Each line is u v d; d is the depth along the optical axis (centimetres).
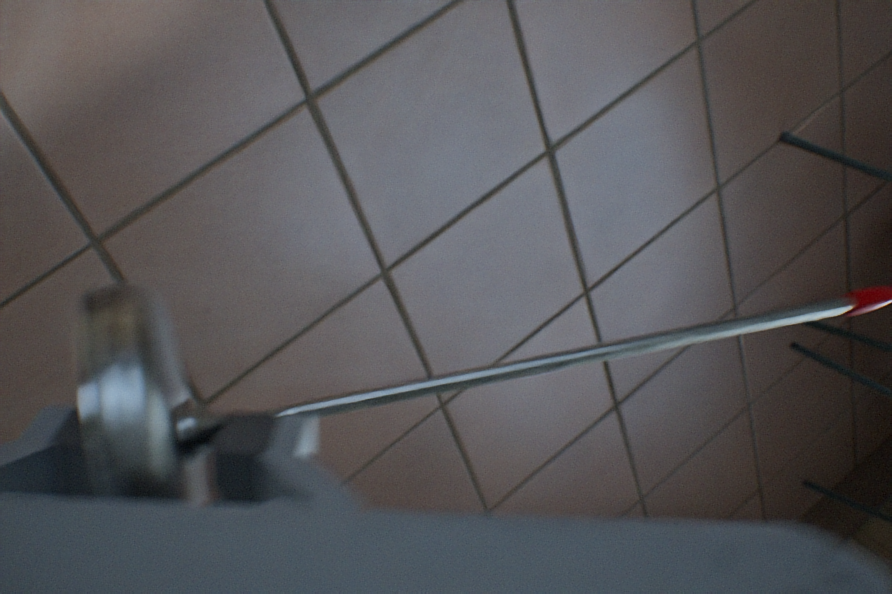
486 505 203.5
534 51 160.1
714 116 190.0
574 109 170.0
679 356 217.3
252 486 19.0
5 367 134.5
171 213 137.9
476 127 160.3
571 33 162.6
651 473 231.1
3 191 124.3
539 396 197.5
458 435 189.6
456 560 14.4
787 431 257.0
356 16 140.2
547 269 183.2
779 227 216.8
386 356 170.8
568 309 191.2
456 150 160.1
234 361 154.1
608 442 216.7
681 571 14.3
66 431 19.2
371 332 166.7
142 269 139.1
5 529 14.6
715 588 14.0
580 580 14.1
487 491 201.3
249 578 13.9
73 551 14.3
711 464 244.0
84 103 125.1
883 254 245.3
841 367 233.4
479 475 197.9
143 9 124.1
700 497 247.9
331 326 161.6
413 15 145.1
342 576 14.0
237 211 143.3
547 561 14.4
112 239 134.8
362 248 158.2
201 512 15.3
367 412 174.0
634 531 15.2
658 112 181.4
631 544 14.9
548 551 14.6
